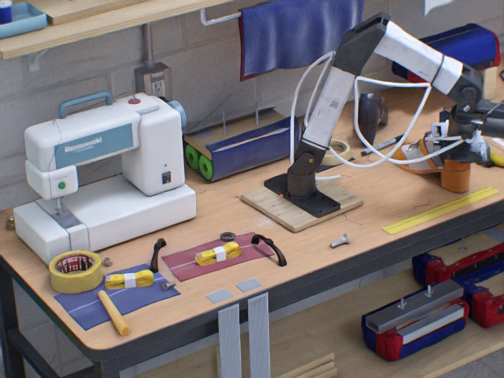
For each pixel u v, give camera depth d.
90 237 2.859
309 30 3.022
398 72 3.410
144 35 3.083
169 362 3.542
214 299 2.717
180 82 3.208
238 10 2.947
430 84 2.811
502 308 3.460
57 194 2.817
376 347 3.395
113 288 2.759
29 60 2.956
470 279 3.548
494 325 3.481
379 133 3.341
